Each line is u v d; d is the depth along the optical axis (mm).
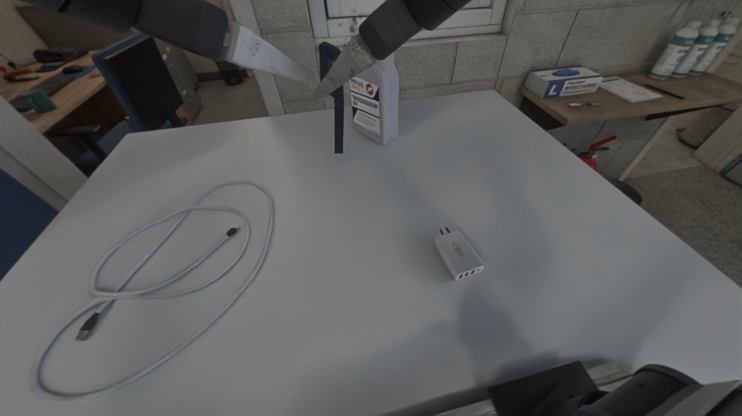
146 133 814
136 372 367
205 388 352
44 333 405
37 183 1027
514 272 462
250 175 662
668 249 488
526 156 695
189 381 358
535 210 562
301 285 452
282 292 444
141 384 357
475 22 972
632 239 505
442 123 822
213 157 719
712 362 362
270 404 339
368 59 267
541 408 299
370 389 348
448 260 455
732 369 355
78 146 2107
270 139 777
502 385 318
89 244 522
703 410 156
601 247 494
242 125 837
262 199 601
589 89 1047
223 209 576
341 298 435
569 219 543
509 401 307
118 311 427
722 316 404
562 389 311
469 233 523
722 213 1710
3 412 338
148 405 340
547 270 463
